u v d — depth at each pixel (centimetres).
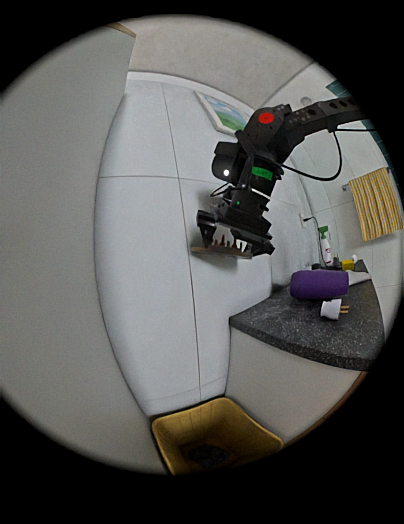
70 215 12.4
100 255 22.8
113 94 17.0
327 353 5.1
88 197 18.9
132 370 20.3
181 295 26.5
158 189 28.2
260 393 13.3
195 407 19.8
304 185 66.1
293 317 18.5
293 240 45.2
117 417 5.9
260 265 35.0
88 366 8.6
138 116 29.9
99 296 21.6
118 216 24.8
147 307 24.1
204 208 31.2
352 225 31.6
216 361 26.6
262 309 27.8
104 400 6.8
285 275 39.8
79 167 13.2
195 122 37.0
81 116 8.6
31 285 5.0
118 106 27.9
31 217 5.5
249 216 17.1
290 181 56.5
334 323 8.8
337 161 30.1
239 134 13.5
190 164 32.1
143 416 14.3
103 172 24.7
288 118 7.8
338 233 44.2
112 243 23.8
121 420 5.9
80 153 12.4
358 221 26.1
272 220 40.5
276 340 15.0
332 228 49.0
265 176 14.0
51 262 8.1
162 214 27.7
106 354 15.7
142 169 27.7
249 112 67.6
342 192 35.0
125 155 26.9
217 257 30.4
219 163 19.1
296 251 45.3
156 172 28.7
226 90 60.7
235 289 31.0
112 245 23.8
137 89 32.7
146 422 12.8
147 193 27.3
